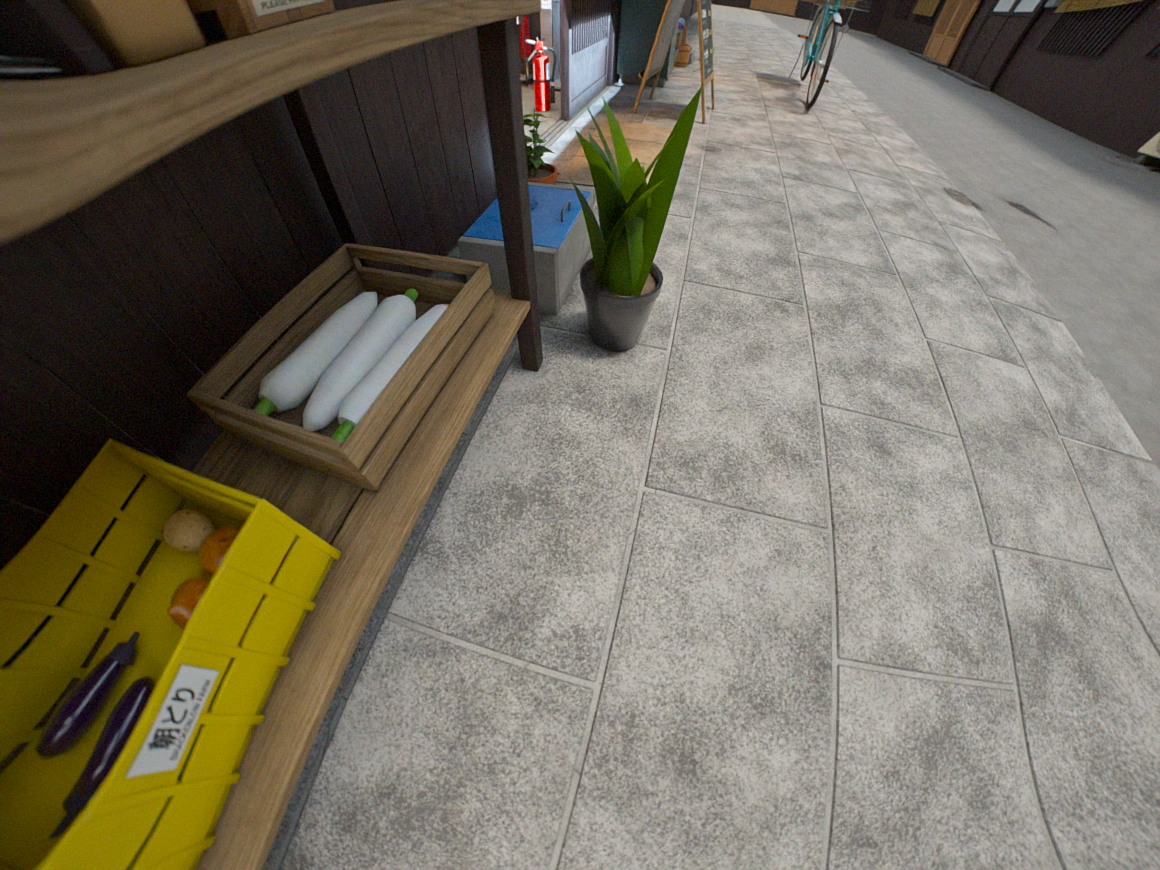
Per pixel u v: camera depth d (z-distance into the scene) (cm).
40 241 33.4
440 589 68.9
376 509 54.5
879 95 350.7
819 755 53.5
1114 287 146.3
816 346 106.7
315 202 74.8
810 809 49.1
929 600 66.7
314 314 71.2
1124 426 92.1
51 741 31.1
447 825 48.4
